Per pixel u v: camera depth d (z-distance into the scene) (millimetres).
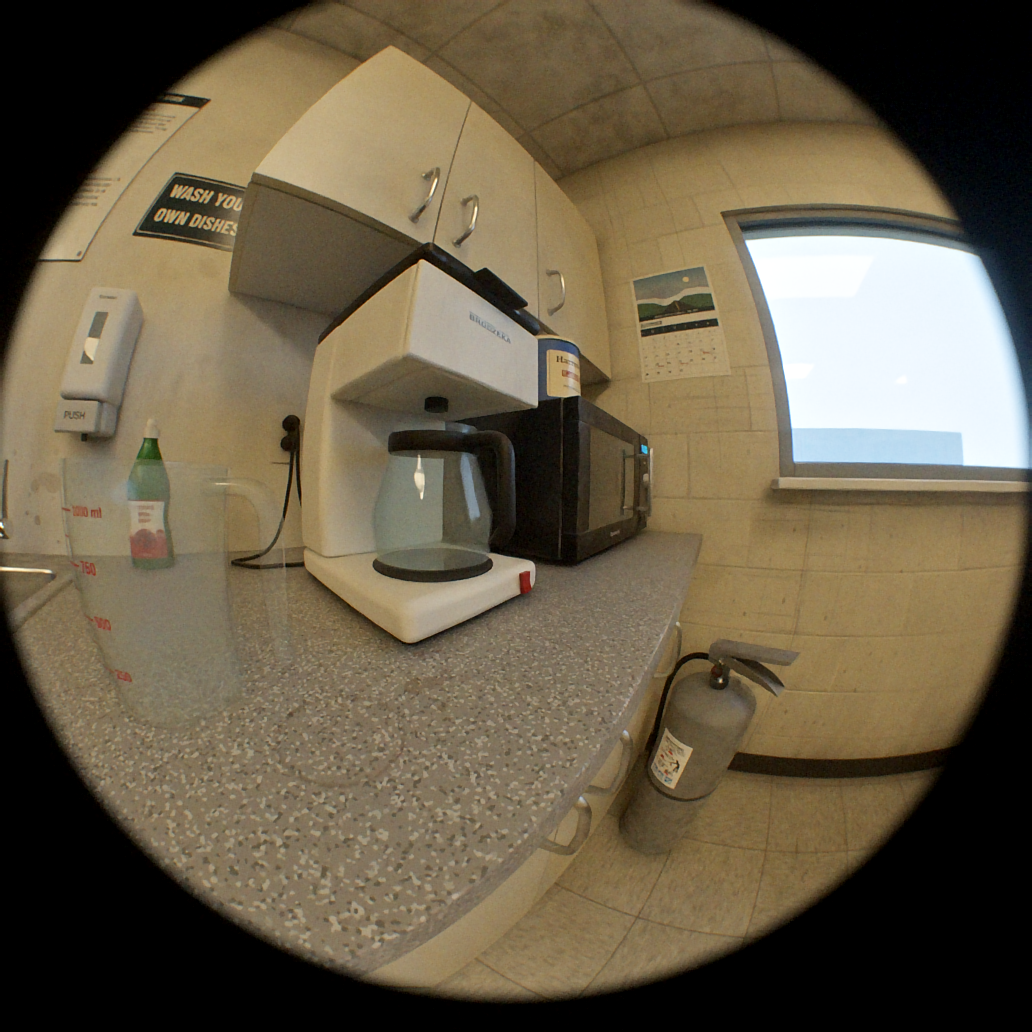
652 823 369
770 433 646
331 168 212
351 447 328
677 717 427
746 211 580
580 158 912
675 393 833
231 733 76
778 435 646
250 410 422
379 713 131
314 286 410
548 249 644
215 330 339
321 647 189
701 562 774
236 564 326
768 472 652
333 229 285
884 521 395
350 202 251
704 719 376
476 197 376
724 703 385
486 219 457
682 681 502
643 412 904
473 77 454
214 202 237
